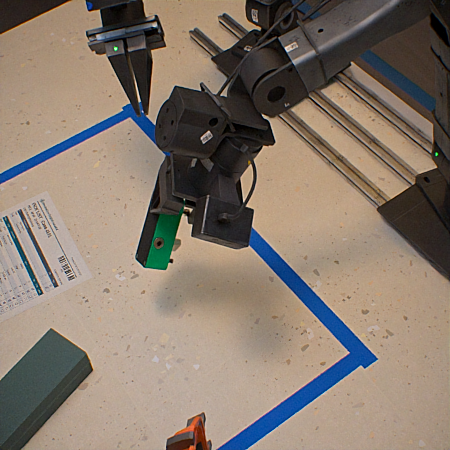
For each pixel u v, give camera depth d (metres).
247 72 1.013
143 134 1.553
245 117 1.029
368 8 0.983
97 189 1.475
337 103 1.550
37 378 1.185
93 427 1.175
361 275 1.293
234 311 1.276
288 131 1.516
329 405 1.157
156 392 1.200
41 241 1.409
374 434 1.122
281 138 1.507
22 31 1.808
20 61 1.740
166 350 1.244
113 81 1.663
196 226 1.034
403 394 1.155
